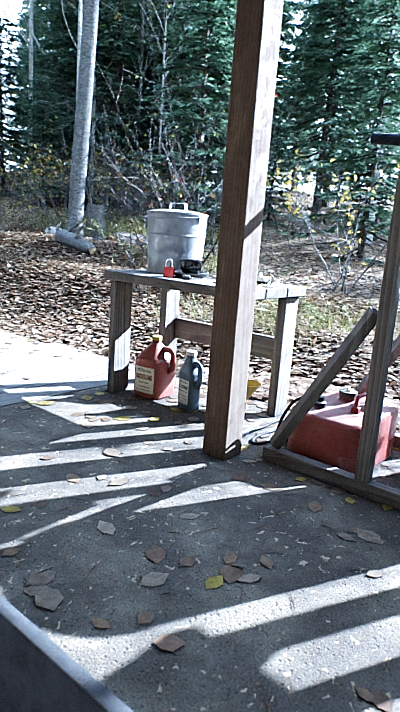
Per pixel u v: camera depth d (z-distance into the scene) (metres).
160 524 1.297
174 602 1.030
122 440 1.792
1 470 1.518
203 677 0.863
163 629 0.959
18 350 2.918
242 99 1.488
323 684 0.868
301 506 1.436
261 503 1.436
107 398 2.221
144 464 1.621
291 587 1.100
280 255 10.338
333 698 0.844
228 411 1.652
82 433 1.828
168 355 2.262
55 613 0.980
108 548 1.186
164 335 2.471
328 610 1.040
